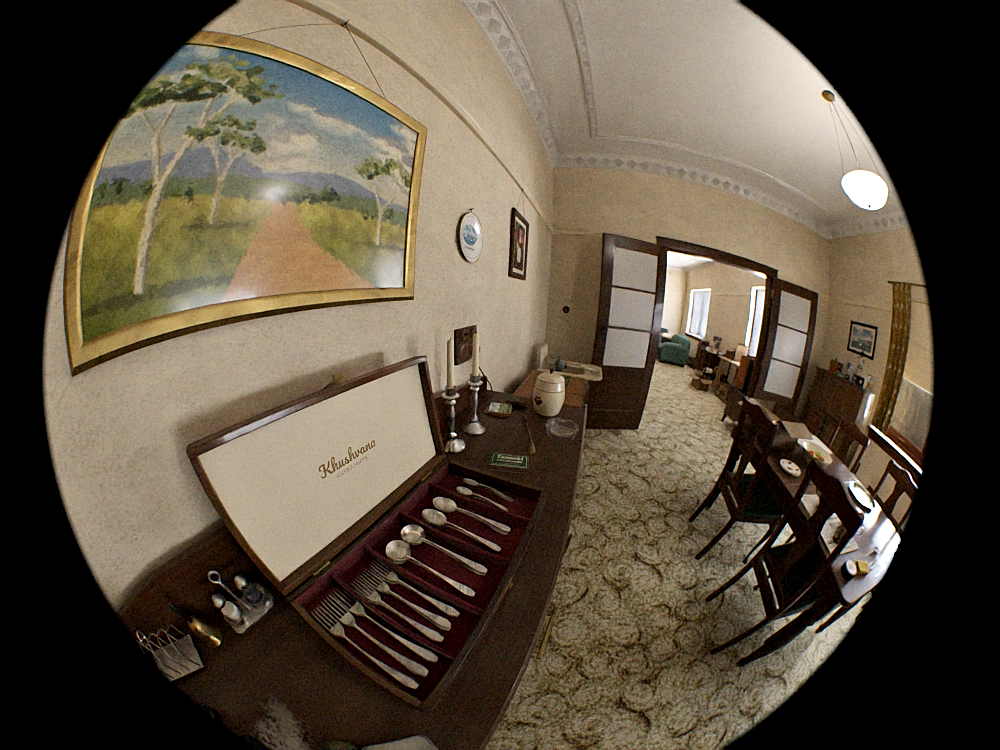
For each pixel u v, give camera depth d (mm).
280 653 116
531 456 730
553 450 761
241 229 224
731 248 1694
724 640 342
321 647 162
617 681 398
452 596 285
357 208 426
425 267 709
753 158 828
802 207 856
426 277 723
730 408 2471
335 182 353
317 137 268
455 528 437
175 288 148
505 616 279
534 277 1984
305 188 301
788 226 1171
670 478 1747
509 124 1029
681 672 306
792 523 405
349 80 233
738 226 1565
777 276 1468
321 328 432
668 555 1039
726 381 3931
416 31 265
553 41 562
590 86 925
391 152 445
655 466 1937
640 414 2539
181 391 181
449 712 109
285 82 136
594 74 791
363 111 319
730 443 2106
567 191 2279
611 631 675
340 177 358
